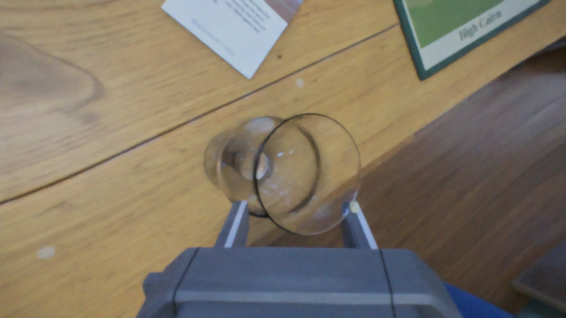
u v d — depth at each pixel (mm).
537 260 1914
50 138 236
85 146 245
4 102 227
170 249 277
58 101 237
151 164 267
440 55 416
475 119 1660
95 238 251
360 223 157
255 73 306
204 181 288
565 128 2009
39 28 234
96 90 247
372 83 373
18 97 229
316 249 118
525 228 1893
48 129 236
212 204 292
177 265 113
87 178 247
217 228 295
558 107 1970
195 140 283
